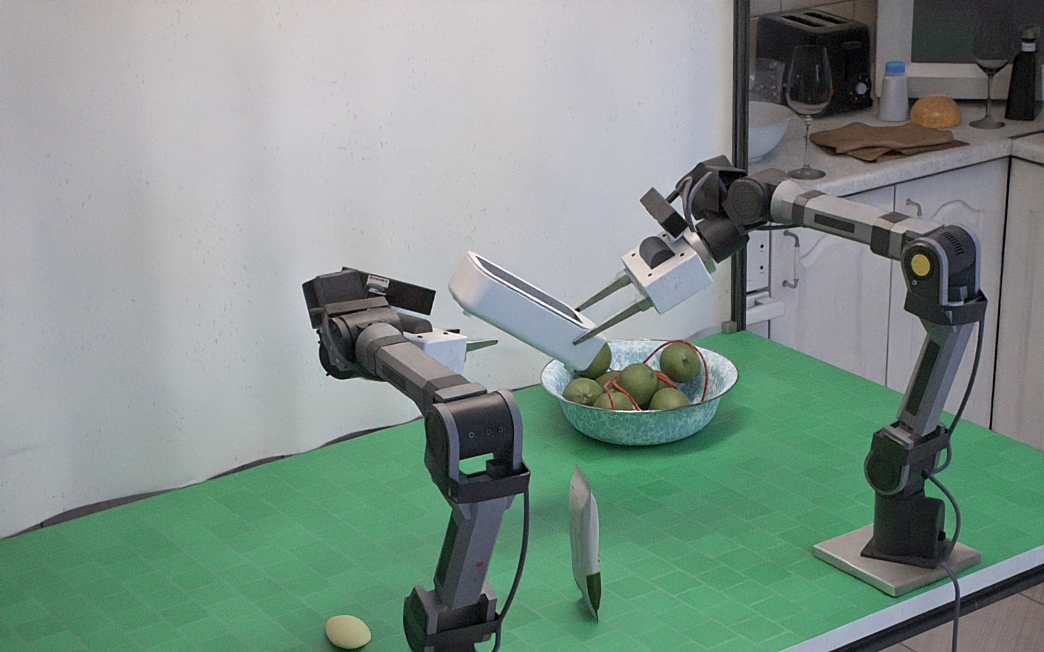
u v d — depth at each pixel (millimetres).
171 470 2881
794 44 4007
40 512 2798
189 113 2715
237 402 2922
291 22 2757
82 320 2740
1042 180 3851
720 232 2608
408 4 2865
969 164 3806
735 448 2975
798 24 4021
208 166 2762
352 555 2686
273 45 2744
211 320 2845
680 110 3216
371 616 2530
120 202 2698
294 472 2935
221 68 2724
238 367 2904
